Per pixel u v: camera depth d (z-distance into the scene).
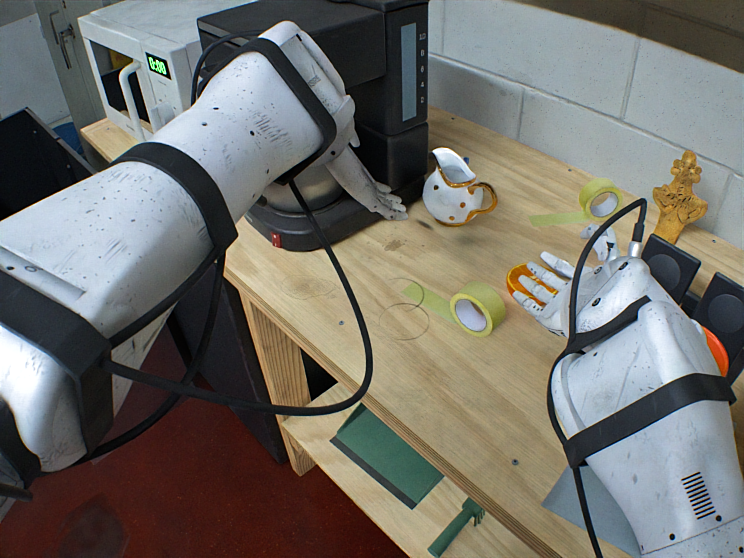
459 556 1.081
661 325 0.327
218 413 1.709
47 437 0.209
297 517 1.452
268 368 1.201
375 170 0.866
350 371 0.672
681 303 0.727
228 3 0.973
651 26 0.744
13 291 0.212
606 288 0.401
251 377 1.253
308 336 0.716
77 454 0.244
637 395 0.334
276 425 1.416
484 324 0.699
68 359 0.203
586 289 0.432
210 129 0.334
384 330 0.718
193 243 0.302
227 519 1.450
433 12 1.050
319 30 0.627
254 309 1.079
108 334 0.231
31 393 0.197
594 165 0.958
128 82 0.903
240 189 0.342
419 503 1.173
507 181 0.958
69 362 0.203
